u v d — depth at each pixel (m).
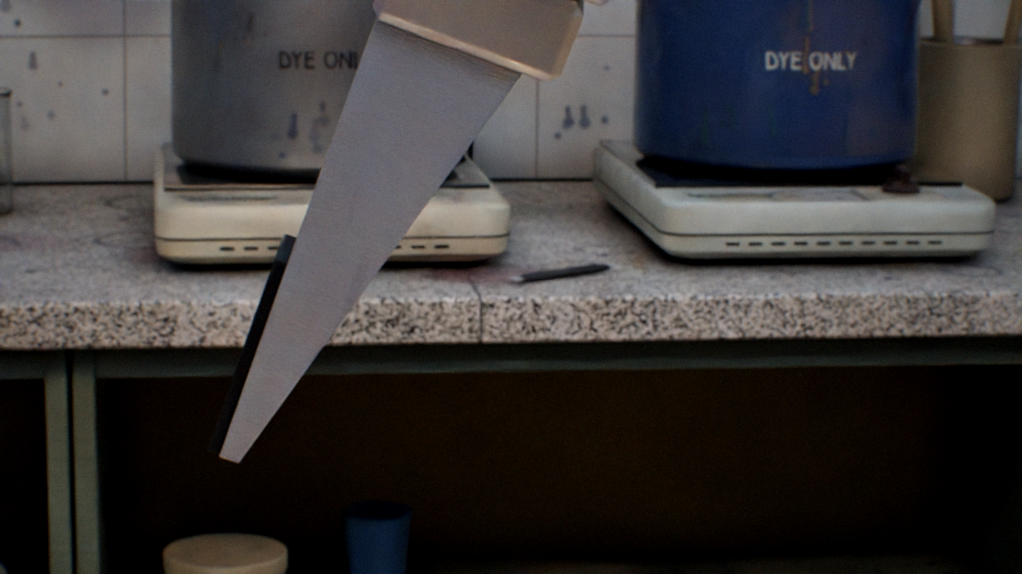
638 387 2.703
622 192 2.350
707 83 2.267
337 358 2.072
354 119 0.358
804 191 2.235
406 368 2.081
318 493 2.679
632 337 2.061
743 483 2.740
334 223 0.363
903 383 2.742
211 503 2.666
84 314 1.998
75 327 1.999
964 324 2.096
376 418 2.671
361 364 2.075
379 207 0.362
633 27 2.656
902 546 2.774
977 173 2.552
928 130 2.562
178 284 2.074
